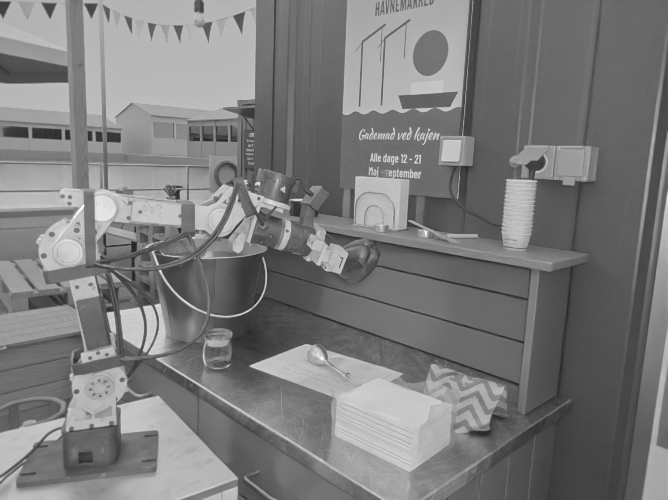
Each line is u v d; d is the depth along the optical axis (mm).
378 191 1378
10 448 962
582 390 1178
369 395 972
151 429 1048
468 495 946
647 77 1037
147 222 874
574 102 1155
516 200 1101
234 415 1075
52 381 2669
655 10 1018
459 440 977
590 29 1120
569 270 1135
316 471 905
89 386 877
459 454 930
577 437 1195
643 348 1100
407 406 935
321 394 1144
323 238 1018
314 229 1018
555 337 1136
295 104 1798
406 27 1425
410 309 1444
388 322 1503
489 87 1273
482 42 1276
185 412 1265
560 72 1171
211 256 1635
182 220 893
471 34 1315
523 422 1056
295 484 984
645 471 965
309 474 952
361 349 1424
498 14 1242
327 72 1653
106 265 837
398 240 1252
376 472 867
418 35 1400
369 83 1532
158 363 1299
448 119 1357
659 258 918
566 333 1193
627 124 1069
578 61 1142
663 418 935
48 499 827
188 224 897
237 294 1418
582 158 1085
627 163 1075
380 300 1517
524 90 1216
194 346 1396
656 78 1026
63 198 826
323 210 1719
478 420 995
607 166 1102
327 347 1428
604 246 1120
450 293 1348
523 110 1223
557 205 1200
